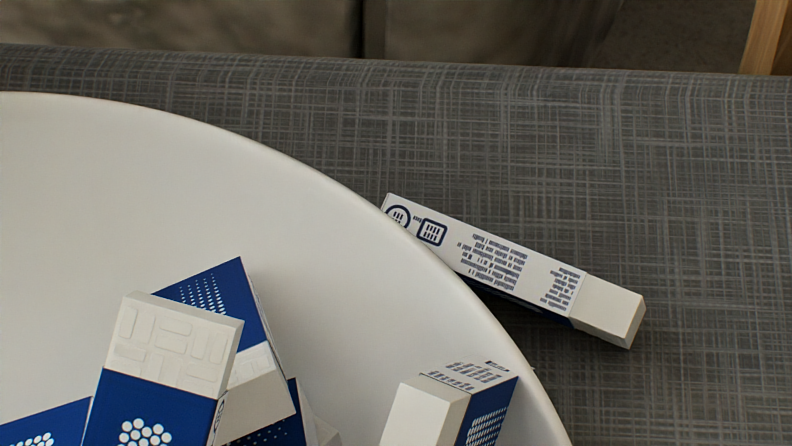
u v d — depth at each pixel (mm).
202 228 458
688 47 1143
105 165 460
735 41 1146
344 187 447
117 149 458
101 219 461
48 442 395
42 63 518
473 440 401
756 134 510
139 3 917
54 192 461
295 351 450
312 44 902
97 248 461
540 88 517
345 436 441
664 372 469
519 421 419
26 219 462
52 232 462
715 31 1150
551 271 456
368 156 503
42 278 461
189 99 512
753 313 479
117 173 460
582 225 492
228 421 390
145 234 460
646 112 513
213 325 364
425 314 437
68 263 461
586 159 504
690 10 1159
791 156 506
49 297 460
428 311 436
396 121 509
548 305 454
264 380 389
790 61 541
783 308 480
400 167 501
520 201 496
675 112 514
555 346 472
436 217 463
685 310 479
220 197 456
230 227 456
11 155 459
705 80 523
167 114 455
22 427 402
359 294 446
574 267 455
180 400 365
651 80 522
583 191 498
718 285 483
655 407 464
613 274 484
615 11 1089
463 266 459
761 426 462
